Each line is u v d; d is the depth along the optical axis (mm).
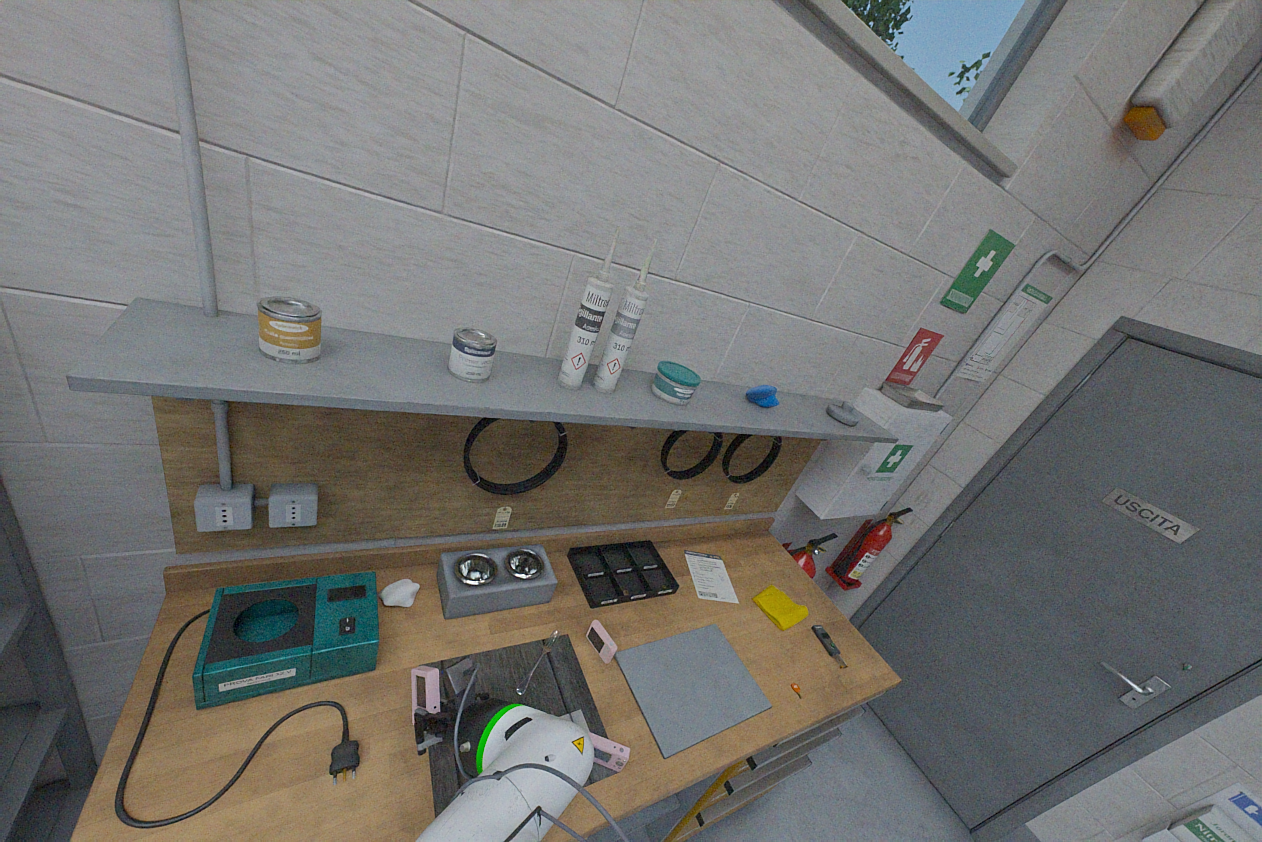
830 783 2077
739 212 1038
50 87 566
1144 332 1724
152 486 849
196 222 647
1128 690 1742
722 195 996
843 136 1041
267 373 644
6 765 906
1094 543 1816
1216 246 1620
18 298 651
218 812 730
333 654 875
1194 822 1579
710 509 1663
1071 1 1257
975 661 2120
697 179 951
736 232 1065
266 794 760
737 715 1151
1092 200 1605
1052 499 1918
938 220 1332
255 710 843
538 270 919
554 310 983
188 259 693
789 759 1461
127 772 732
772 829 1835
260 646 833
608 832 1330
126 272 675
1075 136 1378
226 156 649
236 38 597
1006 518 2040
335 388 668
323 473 954
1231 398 1579
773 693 1257
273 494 898
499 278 895
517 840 503
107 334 601
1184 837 1596
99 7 549
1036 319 1935
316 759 814
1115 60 1272
